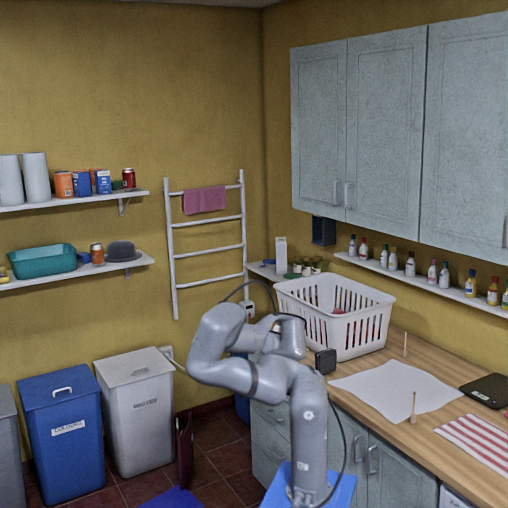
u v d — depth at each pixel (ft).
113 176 9.658
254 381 4.429
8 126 8.677
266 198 11.287
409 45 5.994
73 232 9.515
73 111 9.109
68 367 9.965
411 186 6.297
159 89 9.745
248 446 10.505
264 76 10.639
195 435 10.914
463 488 4.979
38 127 8.895
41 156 8.277
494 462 5.252
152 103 9.734
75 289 9.736
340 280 8.565
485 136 5.345
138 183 9.907
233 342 4.955
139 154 9.807
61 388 8.889
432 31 5.706
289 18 9.634
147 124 9.767
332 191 7.605
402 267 8.117
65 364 9.926
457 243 5.844
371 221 6.991
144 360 9.997
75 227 9.514
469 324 7.188
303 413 4.409
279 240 10.231
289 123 10.134
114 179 9.678
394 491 5.967
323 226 9.229
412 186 6.284
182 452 9.292
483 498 4.806
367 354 7.554
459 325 7.338
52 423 8.776
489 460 5.283
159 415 9.736
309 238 10.137
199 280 10.927
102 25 9.058
